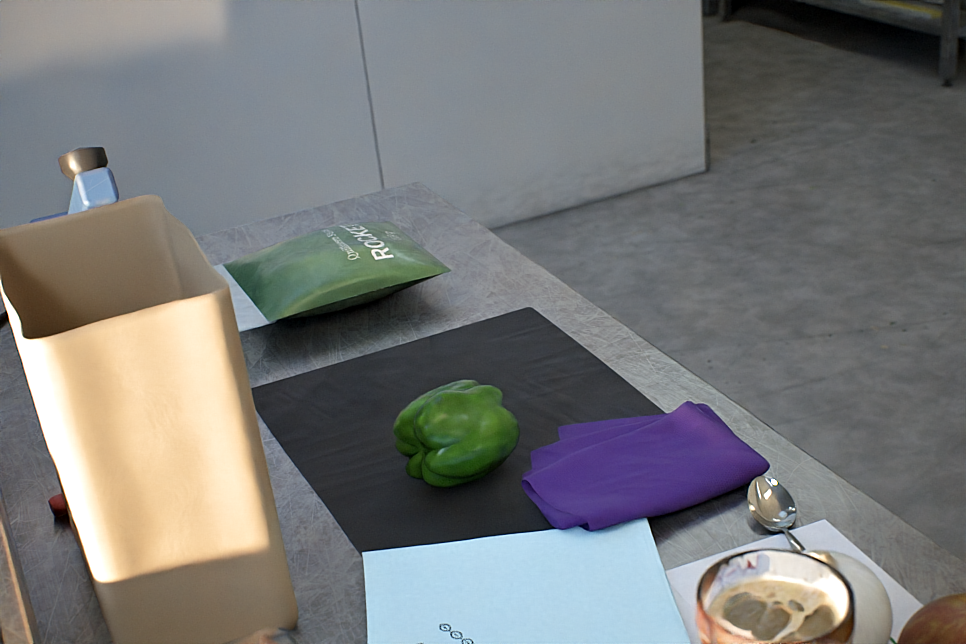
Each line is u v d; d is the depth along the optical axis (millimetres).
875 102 4283
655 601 889
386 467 1088
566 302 1340
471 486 1050
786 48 4959
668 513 981
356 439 1134
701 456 1021
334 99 3284
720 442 1032
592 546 950
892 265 3166
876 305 2985
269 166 3277
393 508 1033
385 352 1277
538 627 875
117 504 811
